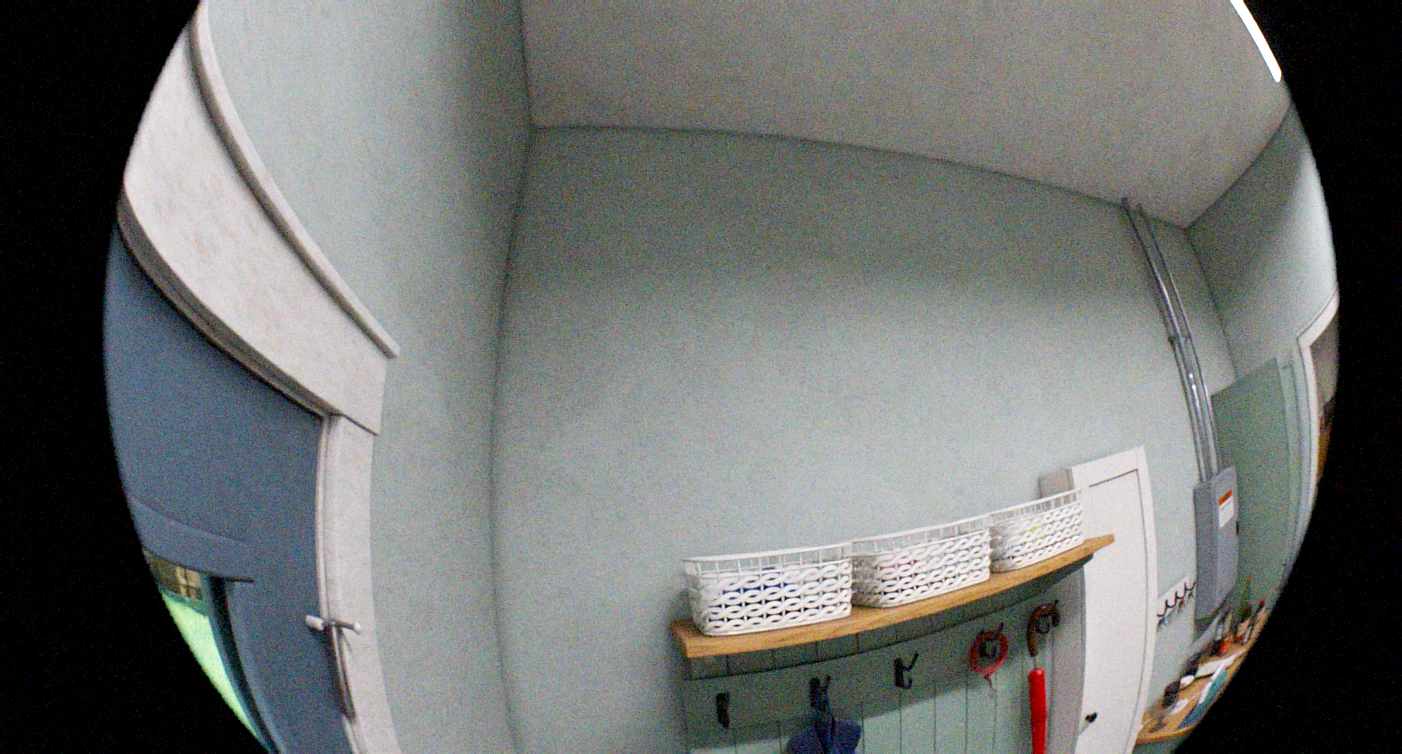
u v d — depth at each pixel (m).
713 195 1.323
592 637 0.850
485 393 0.933
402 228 0.518
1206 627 1.001
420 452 0.572
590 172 1.288
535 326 1.091
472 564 0.735
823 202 1.382
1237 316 1.582
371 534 0.401
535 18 0.991
